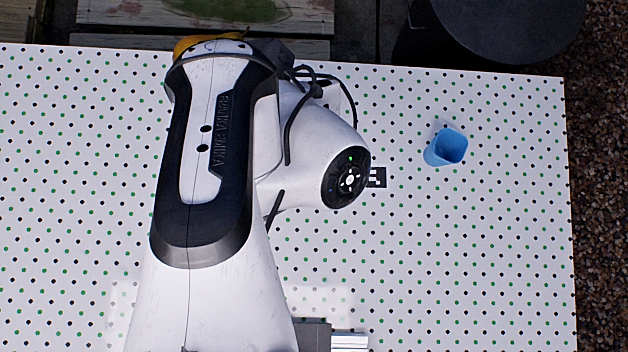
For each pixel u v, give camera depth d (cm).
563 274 97.0
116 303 89.0
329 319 91.8
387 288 93.6
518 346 93.9
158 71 96.7
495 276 95.8
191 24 167.6
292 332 27.5
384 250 94.7
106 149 93.3
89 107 94.4
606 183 183.2
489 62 126.1
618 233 180.3
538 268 96.8
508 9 124.5
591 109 187.5
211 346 23.1
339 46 182.9
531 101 102.4
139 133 94.4
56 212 90.7
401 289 93.8
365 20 185.6
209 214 26.3
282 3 171.7
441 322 93.4
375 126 98.6
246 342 23.9
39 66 94.8
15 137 92.2
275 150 43.5
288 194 43.4
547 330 94.9
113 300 89.0
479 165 99.2
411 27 136.6
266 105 39.9
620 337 174.3
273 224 93.7
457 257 95.7
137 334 24.8
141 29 169.0
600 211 181.3
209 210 26.5
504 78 102.8
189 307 24.5
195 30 169.4
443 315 93.7
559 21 126.8
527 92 102.7
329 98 57.0
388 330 92.4
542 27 125.6
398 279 94.1
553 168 100.4
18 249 89.0
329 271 93.2
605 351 173.4
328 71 99.7
